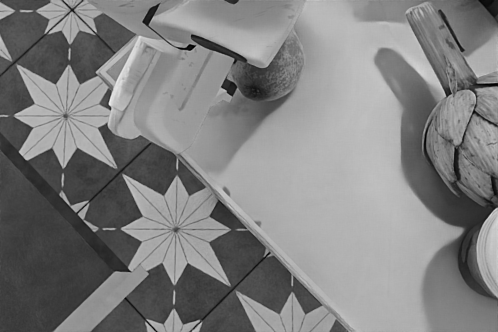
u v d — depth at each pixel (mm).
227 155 554
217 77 485
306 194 547
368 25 570
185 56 436
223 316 1257
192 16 364
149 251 1281
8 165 1310
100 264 1274
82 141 1320
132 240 1285
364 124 556
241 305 1260
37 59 1351
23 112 1333
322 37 570
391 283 534
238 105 561
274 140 556
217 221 1287
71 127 1326
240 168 552
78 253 1278
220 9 363
